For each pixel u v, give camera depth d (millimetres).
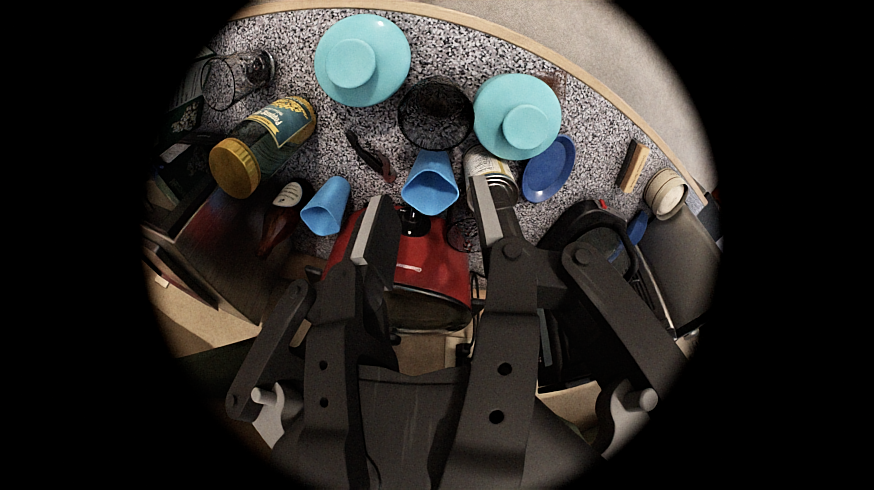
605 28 582
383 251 83
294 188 357
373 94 214
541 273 53
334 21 186
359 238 76
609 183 347
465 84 259
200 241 188
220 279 237
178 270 189
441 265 349
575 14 582
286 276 513
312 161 358
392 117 301
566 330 54
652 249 373
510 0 612
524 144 226
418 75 253
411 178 266
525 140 222
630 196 361
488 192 76
